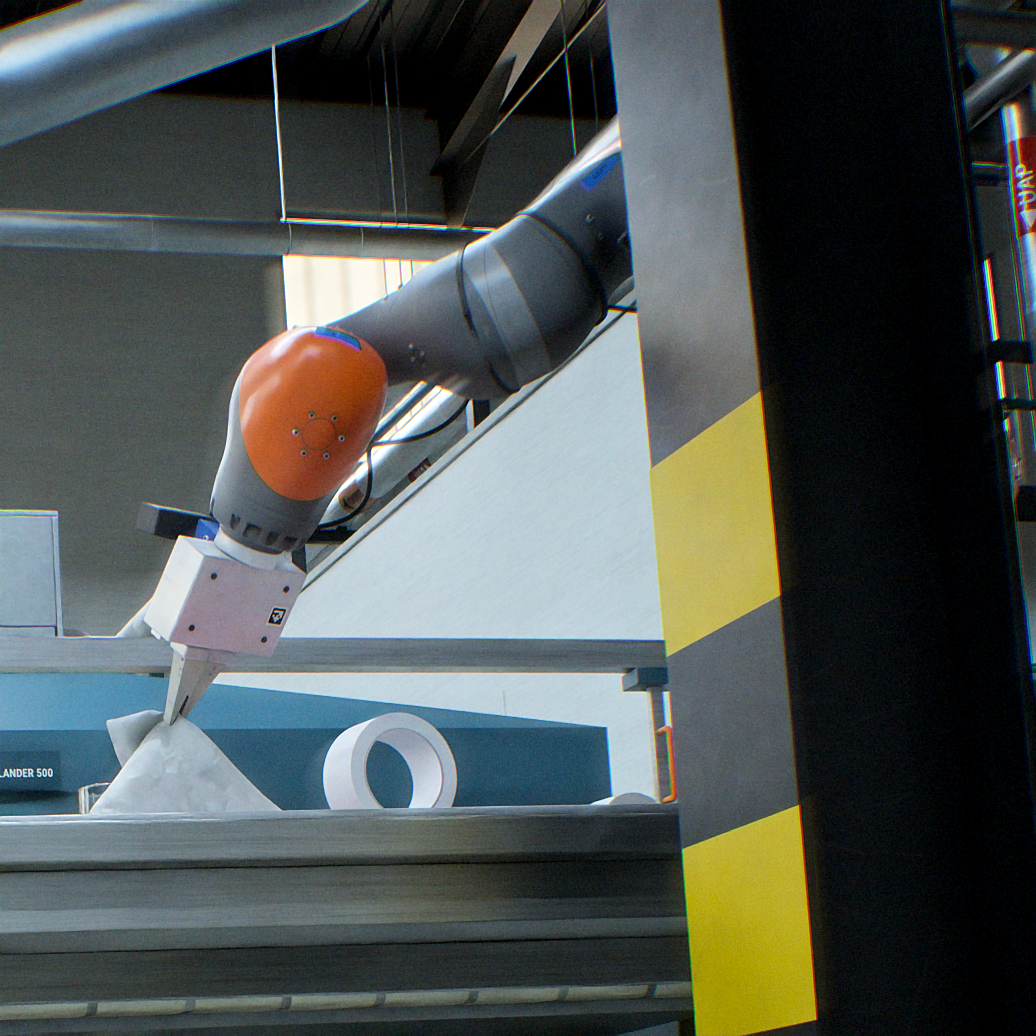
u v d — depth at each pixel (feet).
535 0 39.590
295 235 20.636
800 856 6.275
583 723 21.705
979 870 6.680
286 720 16.710
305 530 8.187
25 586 17.000
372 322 8.248
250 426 8.038
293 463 8.018
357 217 44.037
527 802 16.924
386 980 9.439
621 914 7.628
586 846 7.524
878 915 6.643
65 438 42.155
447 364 8.033
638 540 20.571
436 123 44.440
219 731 16.512
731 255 6.531
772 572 6.376
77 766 16.273
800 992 6.288
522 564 22.894
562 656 15.415
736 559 6.560
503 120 41.600
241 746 16.532
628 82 7.082
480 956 9.533
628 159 7.103
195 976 9.280
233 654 8.471
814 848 6.626
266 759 16.558
